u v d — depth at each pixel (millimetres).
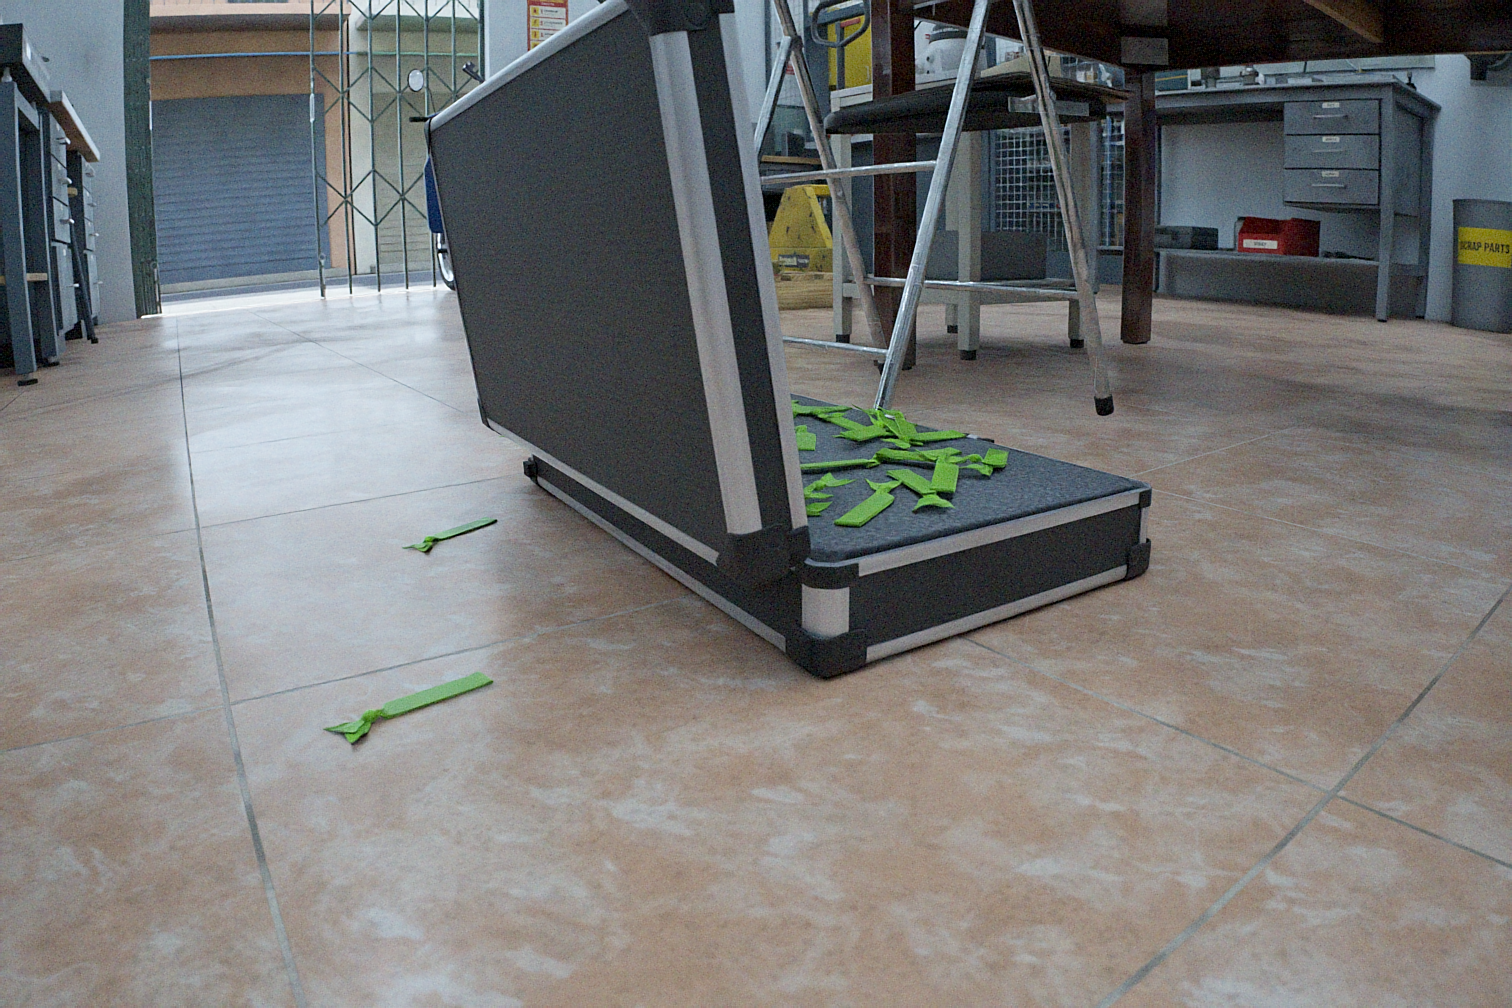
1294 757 395
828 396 1408
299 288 8080
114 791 373
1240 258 4019
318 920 305
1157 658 511
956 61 1867
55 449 1164
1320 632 528
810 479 647
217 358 2278
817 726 456
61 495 908
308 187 11786
